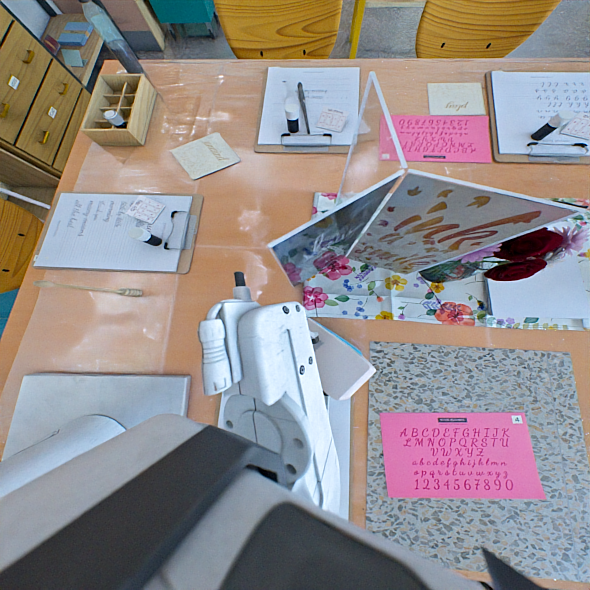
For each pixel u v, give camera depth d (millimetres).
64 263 296
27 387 256
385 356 259
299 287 282
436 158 315
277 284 284
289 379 94
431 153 317
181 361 268
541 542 216
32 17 1149
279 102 342
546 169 306
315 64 364
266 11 438
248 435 81
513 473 229
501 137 313
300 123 332
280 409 76
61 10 1262
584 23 1354
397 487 229
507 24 450
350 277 281
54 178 1021
